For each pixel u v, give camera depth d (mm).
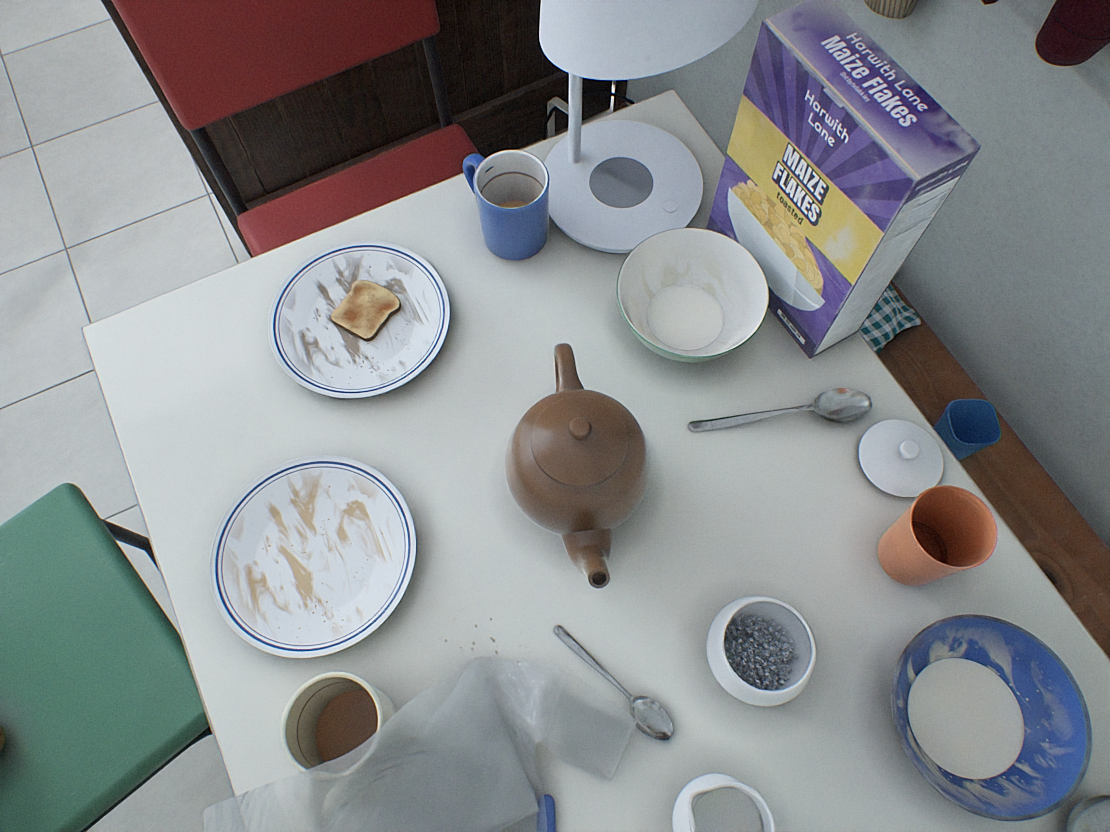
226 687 748
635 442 726
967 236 1120
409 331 889
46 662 1024
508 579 787
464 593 781
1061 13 788
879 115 646
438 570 790
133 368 879
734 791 671
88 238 1856
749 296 863
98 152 1956
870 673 751
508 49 1675
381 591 770
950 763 709
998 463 1152
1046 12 877
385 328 891
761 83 729
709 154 993
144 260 1832
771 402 861
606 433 709
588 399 730
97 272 1820
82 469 1633
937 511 760
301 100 1523
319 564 787
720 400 862
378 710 649
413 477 828
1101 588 1081
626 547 799
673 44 669
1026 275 1056
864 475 828
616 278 923
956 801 653
